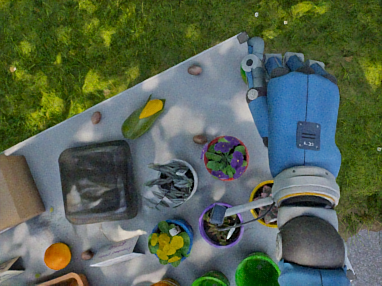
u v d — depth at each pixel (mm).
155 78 927
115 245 927
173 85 914
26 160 1025
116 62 1722
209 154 794
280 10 1526
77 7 1785
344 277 372
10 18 1889
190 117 900
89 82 1758
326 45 1474
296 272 376
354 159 1436
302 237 392
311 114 464
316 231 393
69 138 989
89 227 967
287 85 472
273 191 456
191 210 894
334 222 426
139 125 876
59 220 992
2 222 904
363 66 1435
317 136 460
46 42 1828
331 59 1468
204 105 891
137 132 886
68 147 990
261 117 491
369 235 1416
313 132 461
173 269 903
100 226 959
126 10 1714
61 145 996
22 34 1867
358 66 1440
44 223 1004
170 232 758
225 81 879
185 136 902
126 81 1706
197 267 886
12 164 962
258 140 855
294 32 1509
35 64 1842
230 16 1582
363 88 1434
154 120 901
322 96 470
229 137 730
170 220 818
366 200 1421
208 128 887
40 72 1833
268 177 847
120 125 950
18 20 1876
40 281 1003
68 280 974
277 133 467
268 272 834
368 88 1429
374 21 1429
